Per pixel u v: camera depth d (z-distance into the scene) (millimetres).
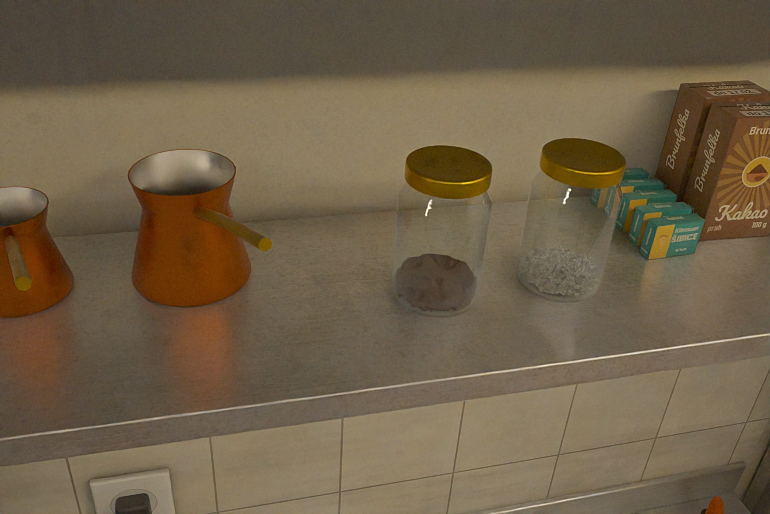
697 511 1119
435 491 977
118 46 587
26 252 541
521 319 587
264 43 614
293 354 537
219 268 573
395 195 725
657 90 737
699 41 718
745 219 704
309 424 853
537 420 951
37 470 788
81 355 523
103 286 593
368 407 519
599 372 561
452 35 652
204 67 613
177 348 535
